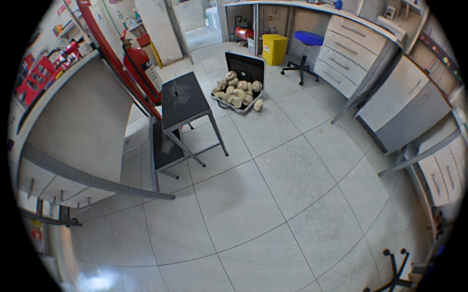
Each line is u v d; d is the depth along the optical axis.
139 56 0.410
